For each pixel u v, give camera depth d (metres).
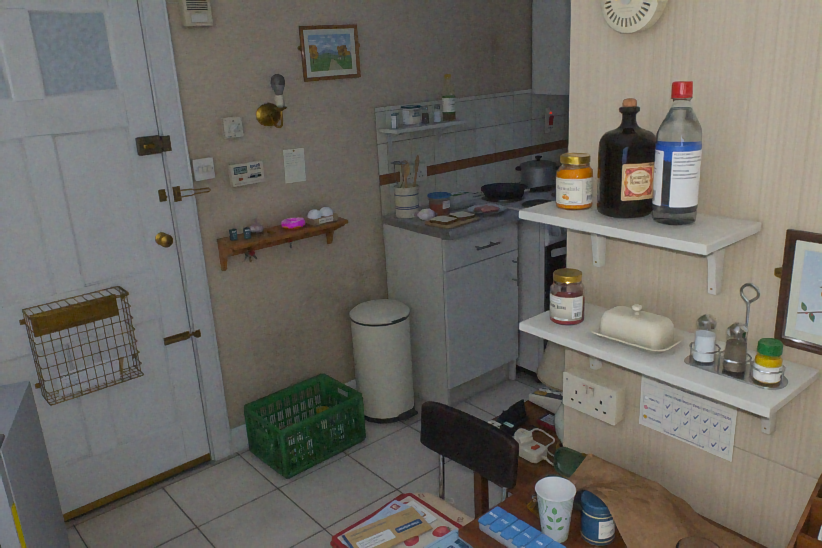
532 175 3.810
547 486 1.419
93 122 2.535
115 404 2.817
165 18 2.600
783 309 1.234
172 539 2.647
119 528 2.722
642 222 1.269
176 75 2.666
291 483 2.948
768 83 1.172
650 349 1.295
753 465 1.360
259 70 2.906
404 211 3.390
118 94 2.571
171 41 2.628
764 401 1.122
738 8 1.180
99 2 2.467
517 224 3.462
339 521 2.697
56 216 2.520
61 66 2.447
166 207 2.773
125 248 2.715
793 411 1.273
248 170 2.930
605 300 1.540
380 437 3.259
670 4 1.268
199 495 2.900
